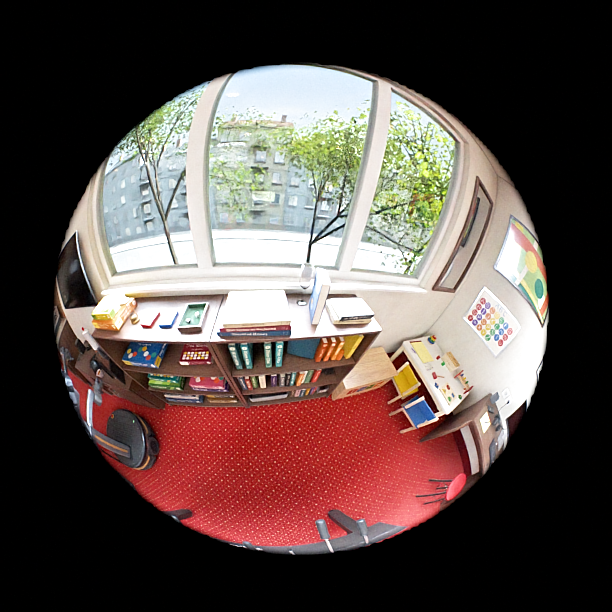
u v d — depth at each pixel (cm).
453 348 128.1
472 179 42.0
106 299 42.3
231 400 109.5
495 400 53.8
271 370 80.5
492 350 78.7
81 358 45.3
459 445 78.5
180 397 96.1
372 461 90.8
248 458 86.9
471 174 39.3
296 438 106.4
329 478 80.2
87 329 57.4
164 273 64.6
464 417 73.9
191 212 50.4
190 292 70.8
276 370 81.0
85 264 32.5
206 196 50.6
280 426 112.9
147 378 78.5
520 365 38.3
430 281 102.6
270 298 65.5
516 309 52.6
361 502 58.9
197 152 34.0
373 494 63.9
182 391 85.1
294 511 54.1
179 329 50.9
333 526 39.3
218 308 66.3
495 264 72.9
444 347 140.5
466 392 91.6
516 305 52.5
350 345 87.6
